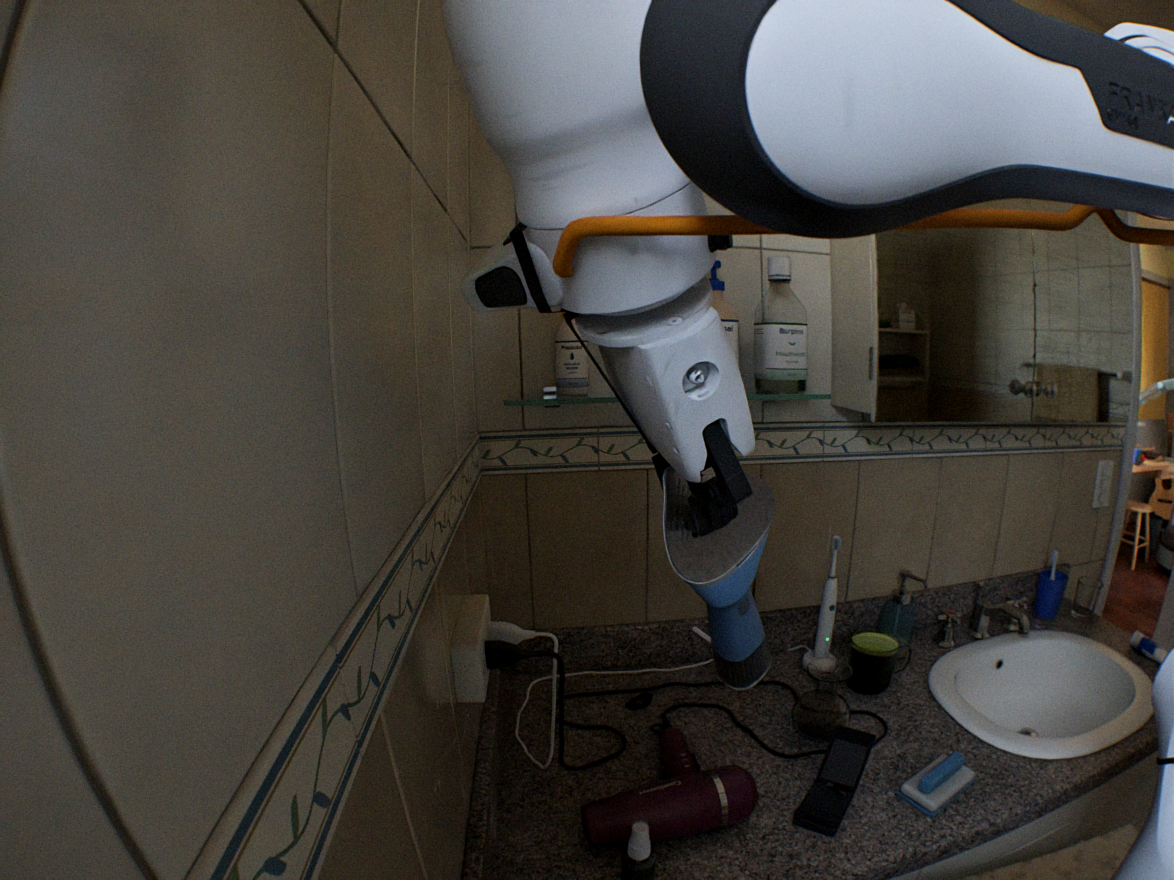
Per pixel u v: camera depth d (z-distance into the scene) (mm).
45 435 83
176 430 134
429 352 521
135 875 85
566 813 651
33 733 69
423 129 461
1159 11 575
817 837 567
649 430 332
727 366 280
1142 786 599
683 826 570
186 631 132
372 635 305
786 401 945
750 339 919
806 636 1025
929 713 769
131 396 114
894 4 86
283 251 201
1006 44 90
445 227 608
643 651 1006
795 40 96
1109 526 1072
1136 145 100
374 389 339
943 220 183
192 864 110
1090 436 1009
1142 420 3445
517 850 587
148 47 93
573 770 721
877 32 90
